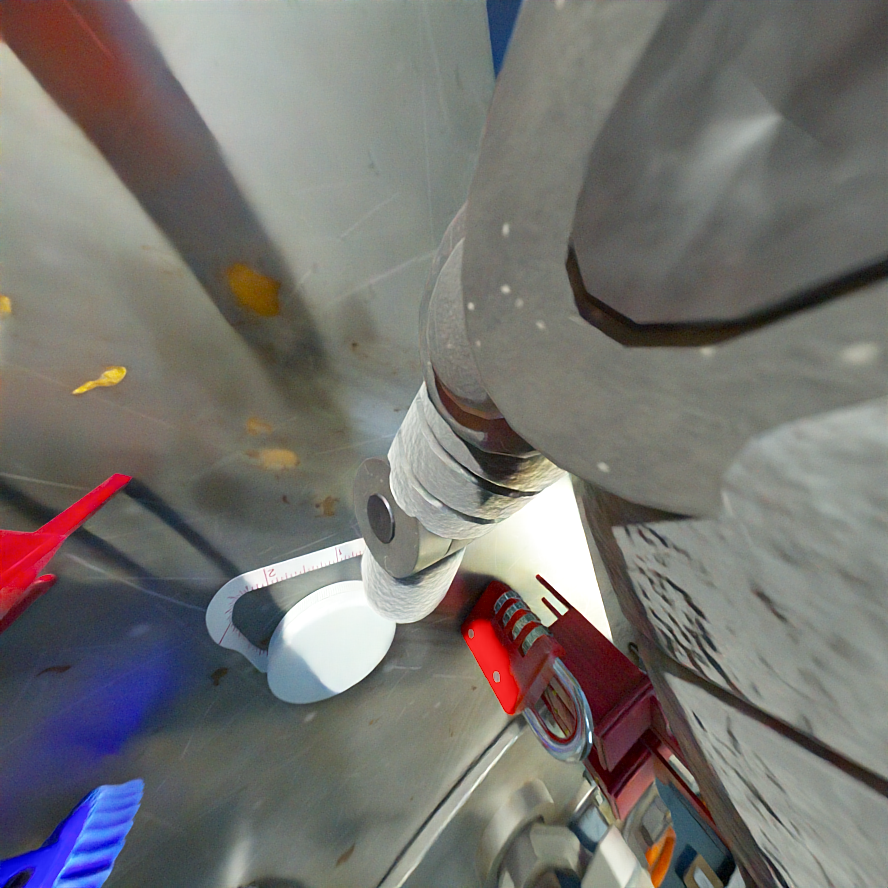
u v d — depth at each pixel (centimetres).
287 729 14.5
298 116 7.8
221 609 10.8
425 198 9.5
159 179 7.2
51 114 6.6
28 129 6.6
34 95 6.5
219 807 14.2
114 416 8.1
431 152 9.2
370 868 21.7
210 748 13.0
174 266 7.7
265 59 7.4
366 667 13.7
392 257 9.6
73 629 9.5
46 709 10.0
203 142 7.3
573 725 17.0
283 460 10.2
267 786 15.1
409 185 9.2
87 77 6.6
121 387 8.0
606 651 15.4
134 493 8.9
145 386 8.2
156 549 9.6
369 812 19.8
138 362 8.0
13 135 6.5
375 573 6.3
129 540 9.2
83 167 6.9
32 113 6.6
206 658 11.5
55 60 6.5
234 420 9.2
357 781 18.3
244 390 9.0
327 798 17.5
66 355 7.5
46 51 6.5
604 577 219.9
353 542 12.5
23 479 8.0
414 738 19.7
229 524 10.2
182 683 11.5
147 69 6.9
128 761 11.7
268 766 14.8
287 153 7.9
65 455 8.1
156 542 9.5
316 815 17.5
